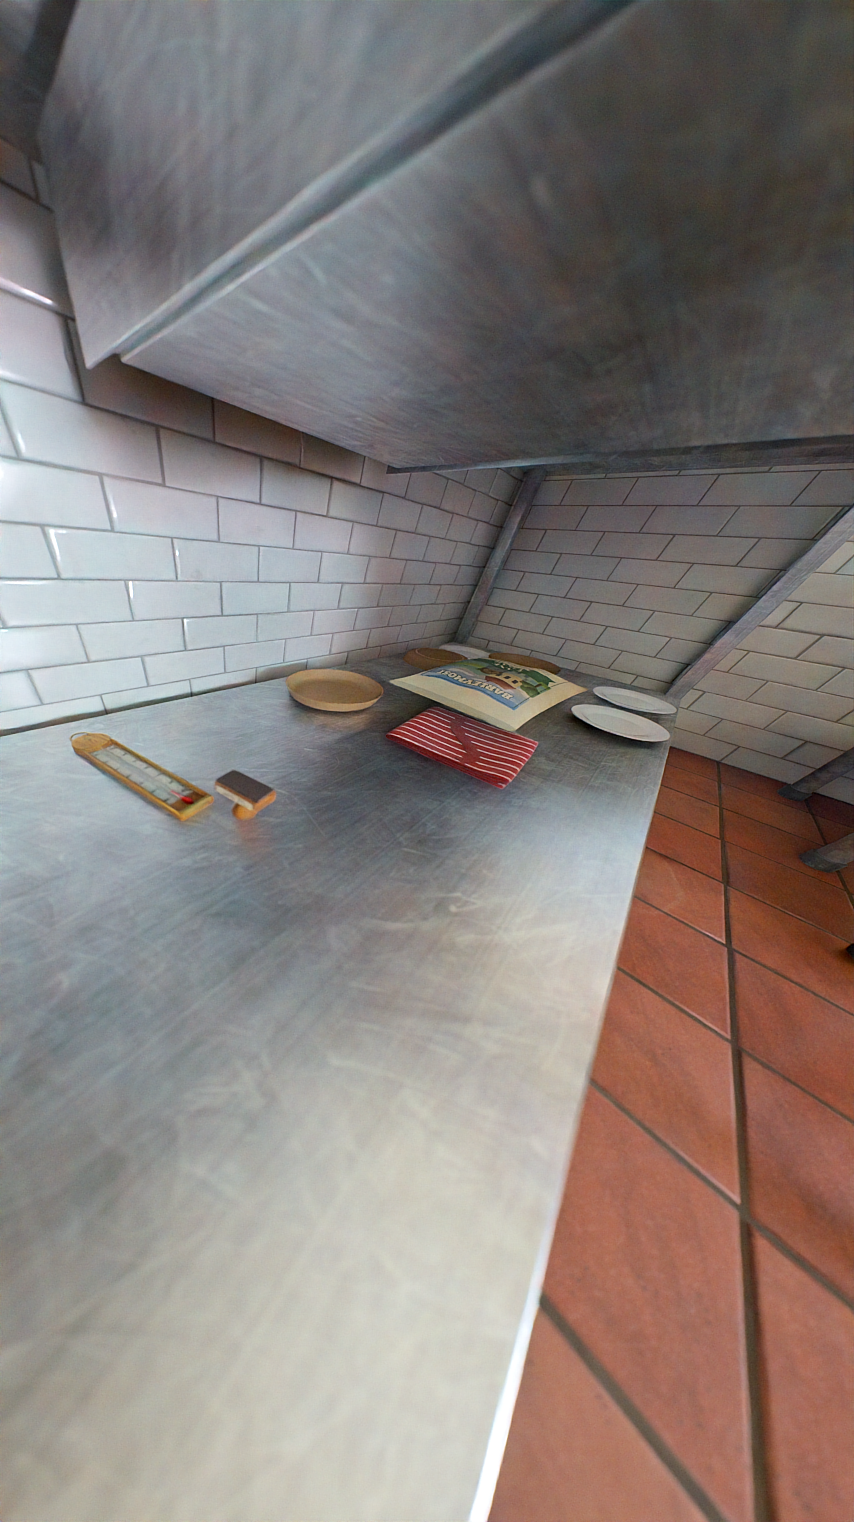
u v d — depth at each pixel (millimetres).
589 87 102
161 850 327
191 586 553
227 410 450
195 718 568
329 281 187
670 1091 326
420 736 567
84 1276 139
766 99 101
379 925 282
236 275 193
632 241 147
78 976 230
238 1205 157
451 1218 159
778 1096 330
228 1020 217
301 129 131
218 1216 154
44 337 324
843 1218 268
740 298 170
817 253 144
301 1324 134
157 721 547
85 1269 140
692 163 118
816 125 105
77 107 204
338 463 598
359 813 400
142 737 501
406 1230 155
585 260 159
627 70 98
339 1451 116
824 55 92
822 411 264
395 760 511
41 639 461
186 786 406
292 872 319
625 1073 334
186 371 309
